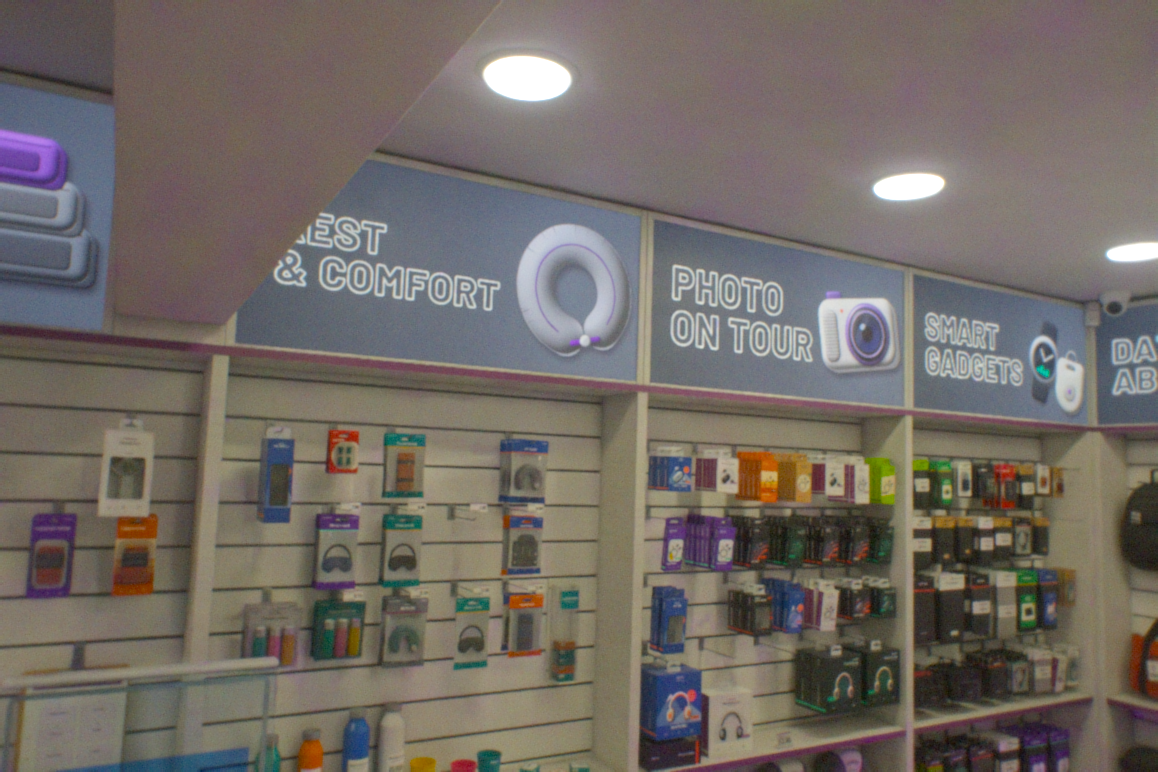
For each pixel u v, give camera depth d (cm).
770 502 315.8
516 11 156.6
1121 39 159.3
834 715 324.6
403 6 59.3
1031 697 364.9
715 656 298.6
